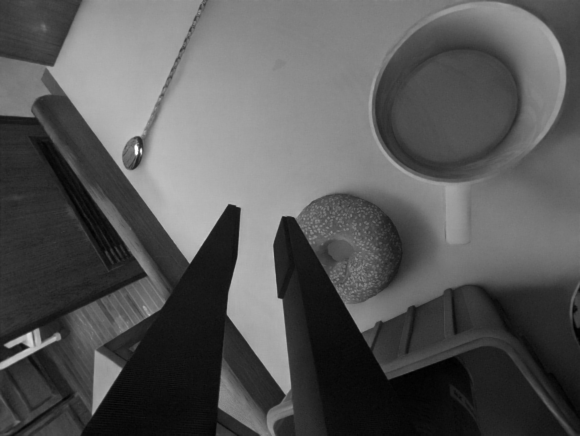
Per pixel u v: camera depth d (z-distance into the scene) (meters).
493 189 0.215
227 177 0.301
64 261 1.052
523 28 0.137
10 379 2.073
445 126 0.206
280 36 0.252
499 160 0.156
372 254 0.231
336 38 0.235
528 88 0.166
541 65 0.143
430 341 0.187
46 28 0.327
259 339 0.327
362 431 0.063
